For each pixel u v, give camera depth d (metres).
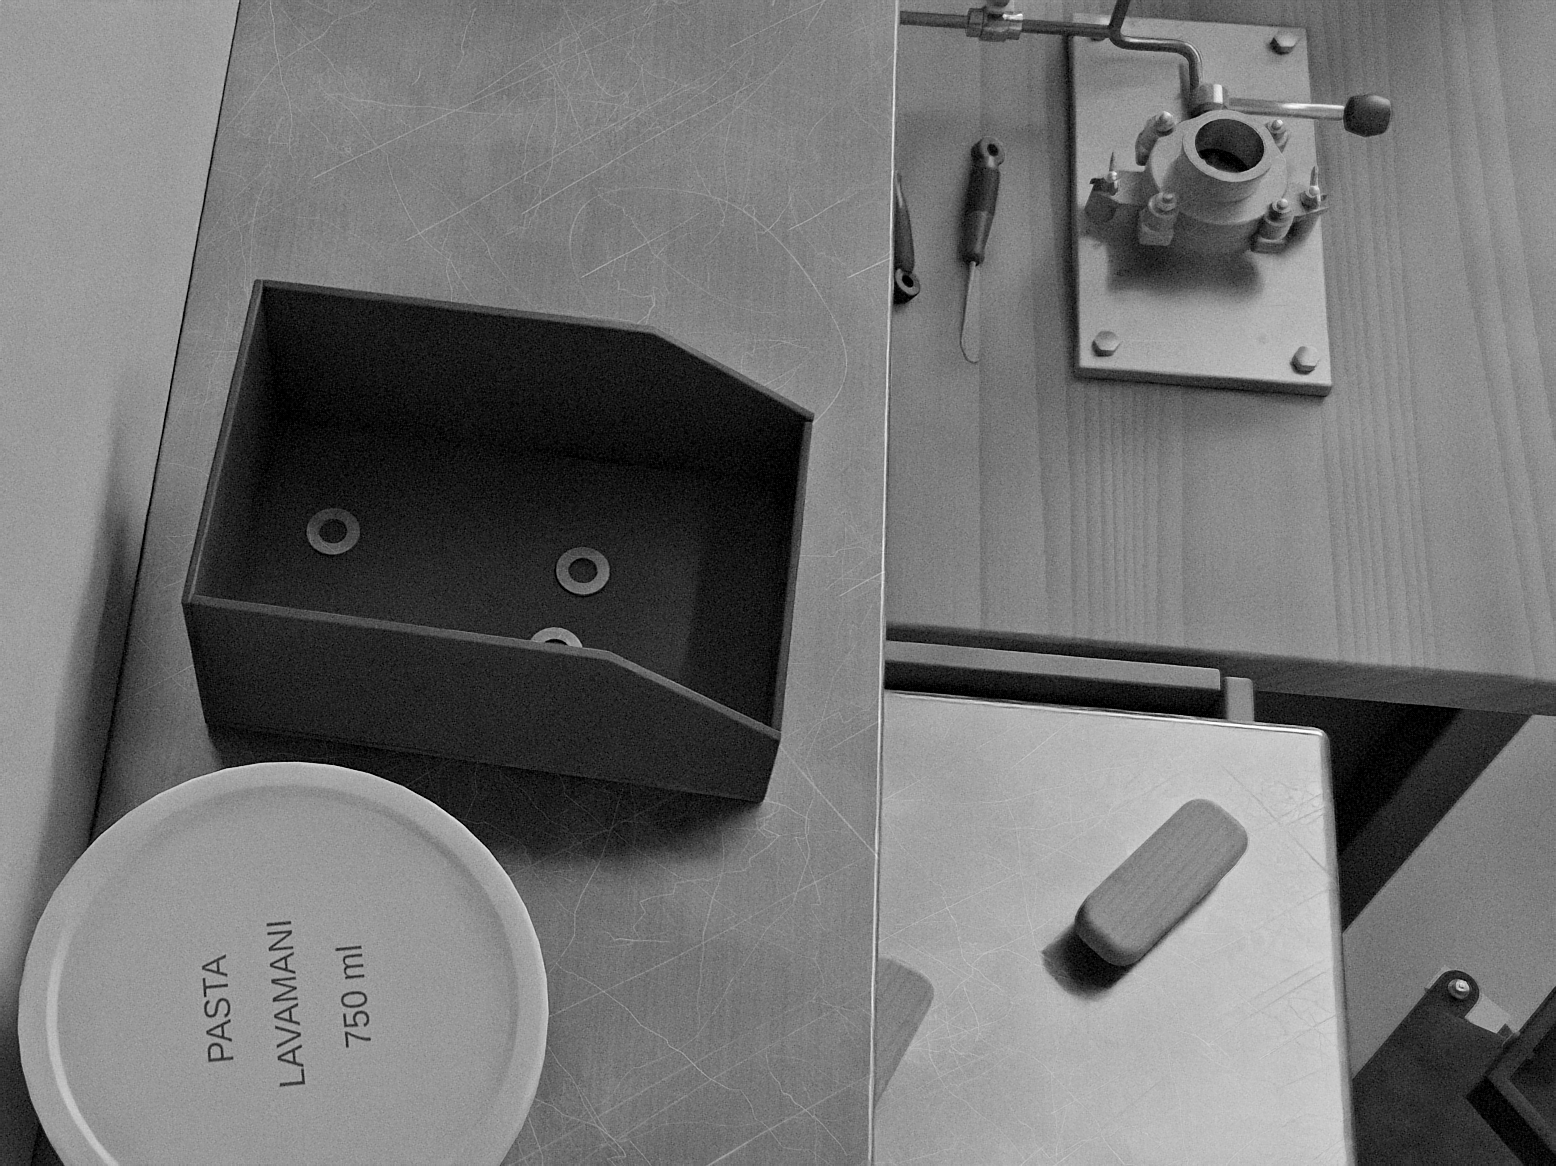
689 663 0.733
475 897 0.609
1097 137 1.513
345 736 0.725
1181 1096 1.200
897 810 1.274
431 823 0.616
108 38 0.648
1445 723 1.460
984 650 1.361
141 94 0.700
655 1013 0.689
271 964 0.602
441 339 0.723
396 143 0.831
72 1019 0.598
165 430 0.782
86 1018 0.598
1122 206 1.463
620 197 0.817
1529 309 1.459
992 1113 1.200
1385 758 1.560
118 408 0.707
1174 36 1.547
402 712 0.704
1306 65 1.532
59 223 0.609
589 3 0.855
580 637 0.739
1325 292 1.456
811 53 0.842
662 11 0.853
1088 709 1.298
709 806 0.717
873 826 0.712
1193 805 1.232
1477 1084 1.417
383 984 0.599
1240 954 1.232
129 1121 0.586
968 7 1.578
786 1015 0.687
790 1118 0.674
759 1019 0.687
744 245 0.806
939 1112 1.201
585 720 0.689
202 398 0.787
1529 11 1.561
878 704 0.730
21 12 0.552
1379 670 1.358
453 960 0.601
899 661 1.360
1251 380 1.431
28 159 0.571
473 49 0.848
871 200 0.813
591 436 0.754
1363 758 1.598
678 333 0.792
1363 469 1.413
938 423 1.438
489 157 0.827
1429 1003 2.103
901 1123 1.199
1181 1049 1.211
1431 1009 2.099
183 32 0.759
